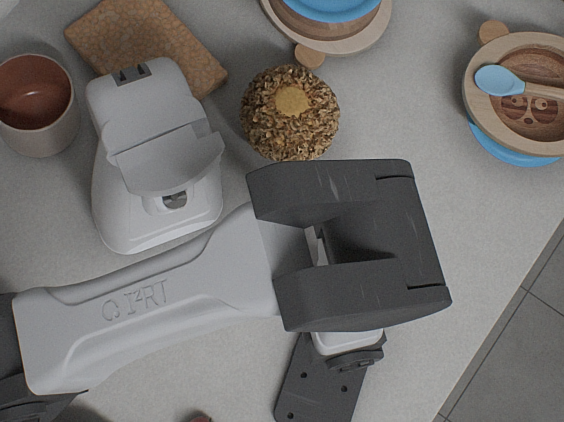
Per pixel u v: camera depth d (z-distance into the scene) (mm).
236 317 562
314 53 1038
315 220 588
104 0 1036
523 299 1964
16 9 1042
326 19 1001
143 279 583
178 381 950
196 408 944
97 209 907
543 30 1094
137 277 587
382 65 1064
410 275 576
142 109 769
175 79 779
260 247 549
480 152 1046
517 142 994
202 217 960
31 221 980
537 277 1980
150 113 769
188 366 955
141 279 585
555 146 996
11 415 632
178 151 764
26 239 975
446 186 1031
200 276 564
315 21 1022
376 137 1040
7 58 1026
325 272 537
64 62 1031
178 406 943
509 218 1028
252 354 963
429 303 573
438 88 1062
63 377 607
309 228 1005
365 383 966
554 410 1907
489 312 998
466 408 1893
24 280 963
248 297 548
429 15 1086
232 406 948
